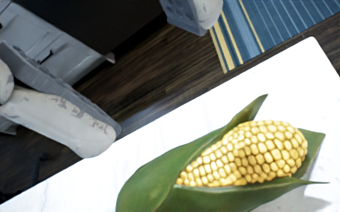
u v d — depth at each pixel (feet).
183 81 4.930
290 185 0.486
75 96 0.224
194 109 0.822
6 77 0.172
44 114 0.204
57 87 0.203
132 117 5.420
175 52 5.296
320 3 3.865
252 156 0.499
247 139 0.514
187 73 4.936
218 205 0.517
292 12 4.078
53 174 6.391
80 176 1.038
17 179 7.303
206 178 0.521
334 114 0.595
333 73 0.625
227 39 4.634
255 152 0.500
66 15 5.040
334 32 3.632
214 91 0.801
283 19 4.129
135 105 5.482
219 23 4.856
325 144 0.587
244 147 0.510
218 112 0.770
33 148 7.332
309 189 0.577
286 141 0.497
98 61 6.624
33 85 0.190
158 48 5.631
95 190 0.964
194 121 0.808
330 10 3.748
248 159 0.500
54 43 5.584
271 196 0.506
